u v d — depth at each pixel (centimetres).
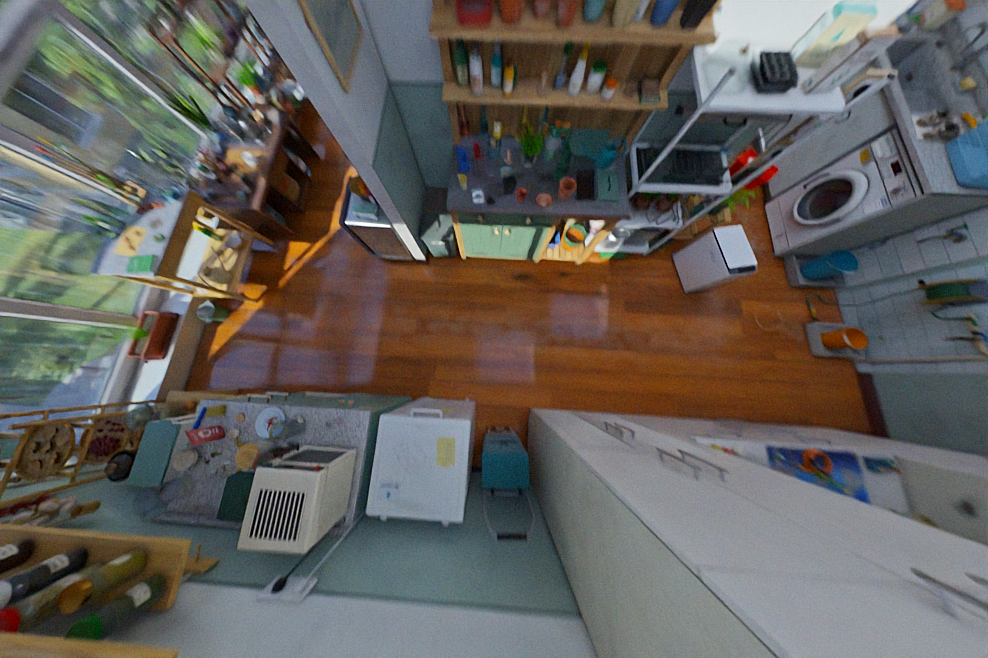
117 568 73.8
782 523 56.0
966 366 165.8
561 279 237.3
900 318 193.6
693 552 44.7
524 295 234.1
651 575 51.8
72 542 81.0
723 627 36.3
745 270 189.6
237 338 228.1
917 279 186.9
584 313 229.5
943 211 167.2
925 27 181.2
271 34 76.1
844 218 192.6
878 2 99.5
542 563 106.1
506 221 174.0
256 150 217.4
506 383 216.2
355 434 128.3
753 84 108.4
